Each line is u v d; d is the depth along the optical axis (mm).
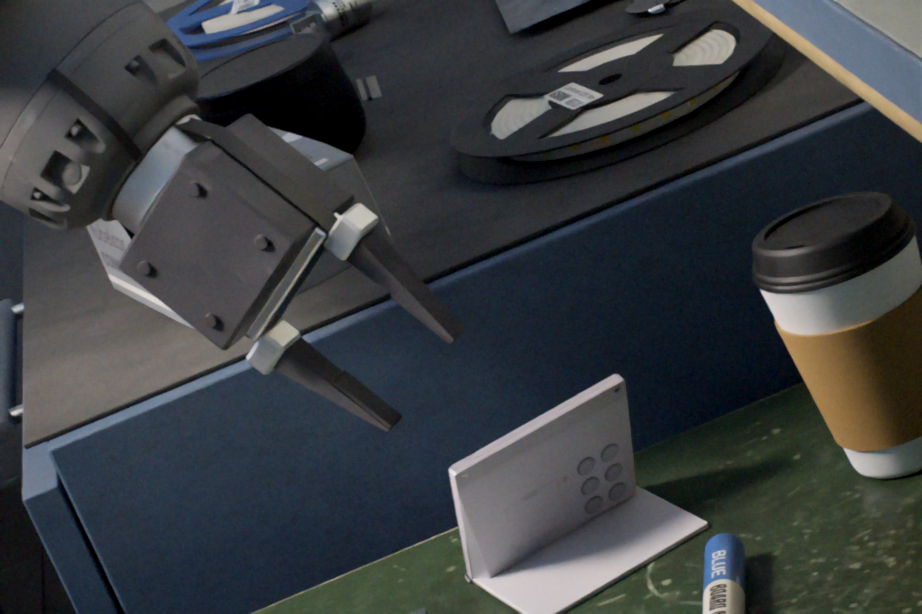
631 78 1338
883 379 1060
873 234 1043
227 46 1806
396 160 1418
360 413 1149
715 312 1244
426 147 1419
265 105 1418
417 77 1556
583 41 1494
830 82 1269
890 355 1056
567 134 1292
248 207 1106
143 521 1233
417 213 1321
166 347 1276
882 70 576
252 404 1224
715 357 1250
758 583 1049
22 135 1109
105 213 1139
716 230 1232
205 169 1108
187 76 1138
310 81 1425
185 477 1229
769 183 1230
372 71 1606
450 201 1319
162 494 1230
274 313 1144
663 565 1093
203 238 1119
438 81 1531
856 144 1230
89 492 1225
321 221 1122
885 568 1023
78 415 1233
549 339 1236
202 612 1250
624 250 1229
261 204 1110
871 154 1233
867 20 581
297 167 1145
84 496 1225
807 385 1086
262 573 1249
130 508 1230
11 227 3999
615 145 1303
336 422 1232
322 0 1702
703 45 1356
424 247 1269
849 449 1087
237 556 1244
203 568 1244
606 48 1464
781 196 1232
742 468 1148
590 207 1233
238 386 1220
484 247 1237
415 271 1242
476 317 1228
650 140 1286
